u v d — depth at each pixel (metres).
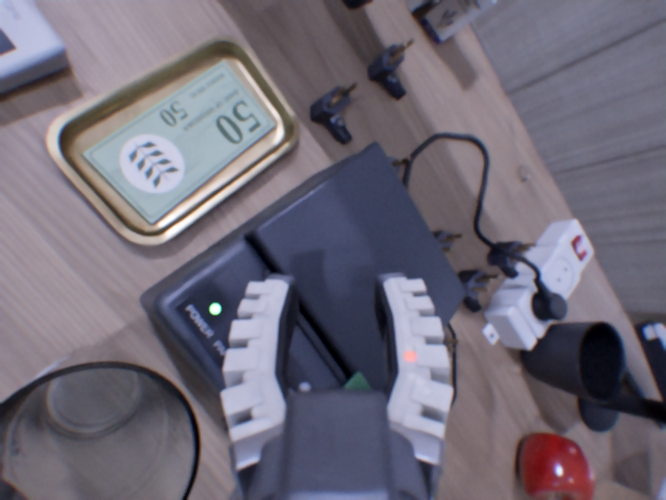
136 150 0.329
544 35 1.515
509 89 1.668
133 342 0.323
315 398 0.094
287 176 0.395
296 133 0.385
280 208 0.285
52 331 0.299
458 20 0.462
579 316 0.594
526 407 0.528
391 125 0.459
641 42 1.298
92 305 0.312
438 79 0.498
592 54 1.405
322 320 0.272
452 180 0.497
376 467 0.082
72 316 0.306
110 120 0.325
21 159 0.298
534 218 0.563
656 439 0.662
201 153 0.353
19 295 0.292
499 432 0.502
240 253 0.254
